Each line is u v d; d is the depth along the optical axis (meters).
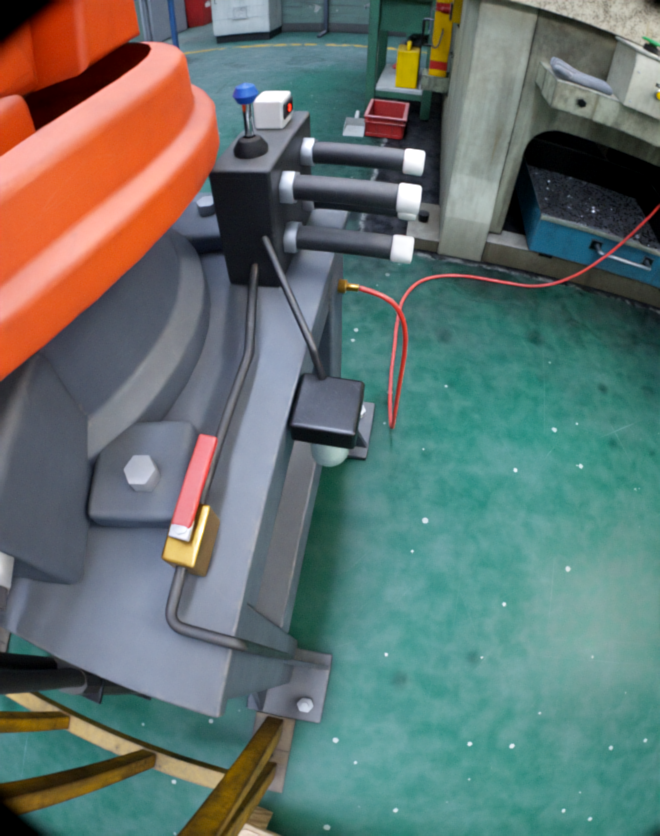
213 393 0.419
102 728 0.584
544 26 0.748
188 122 0.266
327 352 0.727
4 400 0.246
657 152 0.955
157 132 0.228
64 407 0.309
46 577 0.290
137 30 0.303
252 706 0.774
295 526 0.720
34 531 0.255
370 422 1.109
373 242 0.452
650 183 1.481
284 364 0.438
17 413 0.247
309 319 0.468
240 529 0.355
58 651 0.289
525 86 0.923
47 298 0.193
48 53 0.218
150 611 0.316
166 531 0.351
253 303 0.437
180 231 0.501
